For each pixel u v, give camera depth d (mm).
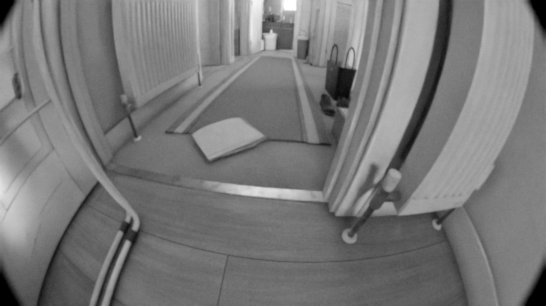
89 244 241
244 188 463
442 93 160
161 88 720
